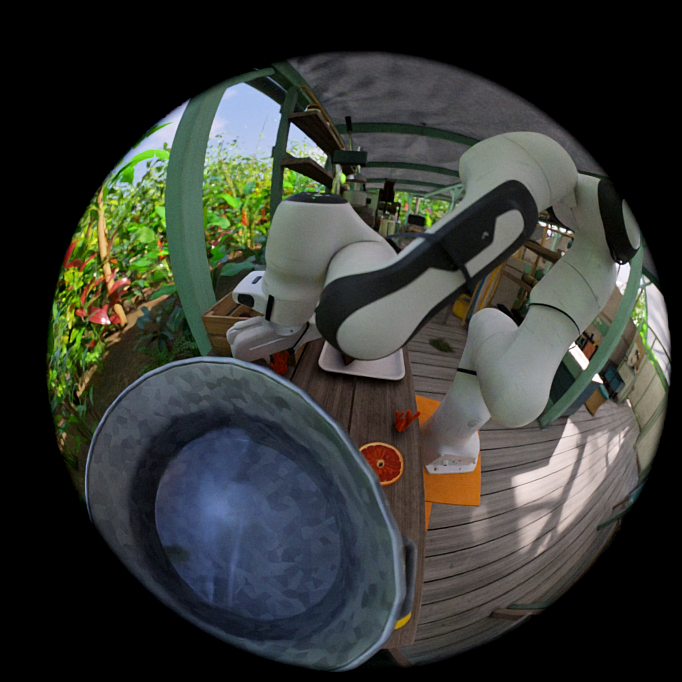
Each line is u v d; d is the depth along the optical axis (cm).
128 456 11.4
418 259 12.3
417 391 128.7
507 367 20.5
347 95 36.9
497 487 76.9
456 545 55.2
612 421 101.8
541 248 77.3
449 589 35.8
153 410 17.2
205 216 115.7
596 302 10.8
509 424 20.2
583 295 12.1
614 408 123.7
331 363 49.3
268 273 20.9
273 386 19.9
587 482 56.4
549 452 89.5
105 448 7.0
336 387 44.0
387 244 21.0
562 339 16.1
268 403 22.1
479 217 9.5
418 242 12.6
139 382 14.7
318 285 23.7
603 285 8.8
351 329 15.7
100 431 7.0
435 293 14.2
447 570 45.1
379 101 44.8
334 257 20.2
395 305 14.6
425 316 16.1
